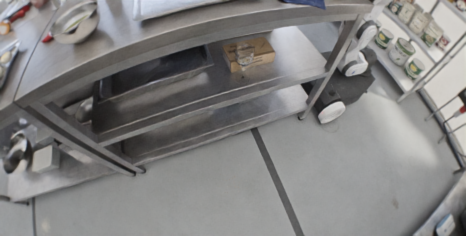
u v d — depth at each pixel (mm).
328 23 1877
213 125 1059
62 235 885
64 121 489
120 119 720
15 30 549
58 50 396
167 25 402
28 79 351
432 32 884
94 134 663
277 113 1090
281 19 466
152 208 1022
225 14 416
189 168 1142
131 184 1087
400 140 1191
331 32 1792
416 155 1122
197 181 1104
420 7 996
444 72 1109
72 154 903
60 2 564
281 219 990
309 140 1217
